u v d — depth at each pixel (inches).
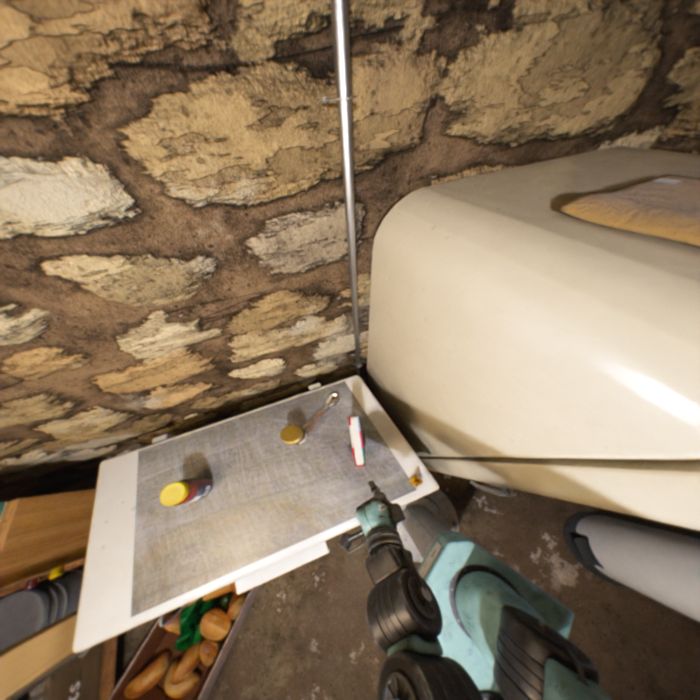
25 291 14.41
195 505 26.38
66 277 14.64
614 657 36.29
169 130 10.57
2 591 35.00
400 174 16.27
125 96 9.62
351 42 10.45
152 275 15.89
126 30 8.13
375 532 14.24
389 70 11.43
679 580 30.28
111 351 21.34
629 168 14.69
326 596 42.82
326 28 9.63
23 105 8.90
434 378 20.57
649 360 7.61
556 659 12.14
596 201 10.31
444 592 19.53
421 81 12.19
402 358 24.96
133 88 9.53
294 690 36.48
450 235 12.81
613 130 19.49
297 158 13.14
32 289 14.47
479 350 13.47
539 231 10.57
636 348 7.82
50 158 10.43
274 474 27.87
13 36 7.64
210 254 16.80
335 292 24.98
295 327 27.63
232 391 37.64
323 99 10.64
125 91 9.50
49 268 13.97
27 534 26.04
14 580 23.59
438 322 15.67
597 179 13.88
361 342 37.35
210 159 11.97
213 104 10.36
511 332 11.00
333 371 43.92
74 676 33.53
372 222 19.14
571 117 16.68
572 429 10.63
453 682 8.28
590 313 8.67
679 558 31.21
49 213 11.55
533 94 14.59
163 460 29.89
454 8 10.70
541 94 14.70
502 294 10.89
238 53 9.73
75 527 30.16
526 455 14.67
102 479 28.97
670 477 8.11
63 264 13.96
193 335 22.30
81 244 13.37
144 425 35.67
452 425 22.32
